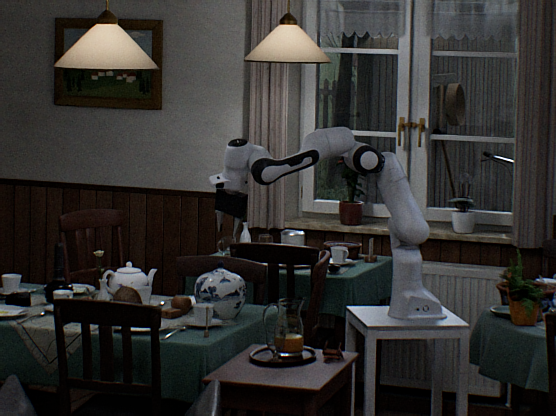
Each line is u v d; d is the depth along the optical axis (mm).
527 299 5914
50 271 8514
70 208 8452
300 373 5343
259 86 7923
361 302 7118
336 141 5870
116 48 5949
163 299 6384
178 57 8184
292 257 6874
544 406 7255
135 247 8317
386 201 5960
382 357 7691
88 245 7887
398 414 7612
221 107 8105
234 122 8082
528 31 7398
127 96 8280
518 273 5980
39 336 5770
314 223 7920
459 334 5857
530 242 7444
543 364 5734
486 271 7478
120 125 8326
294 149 8087
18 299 6141
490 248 7603
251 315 6091
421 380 7622
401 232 5921
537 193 7424
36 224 8534
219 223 5944
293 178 8089
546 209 7413
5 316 5891
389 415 7590
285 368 5413
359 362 7736
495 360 5933
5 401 4805
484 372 5947
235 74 8068
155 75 8211
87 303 5487
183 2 8160
